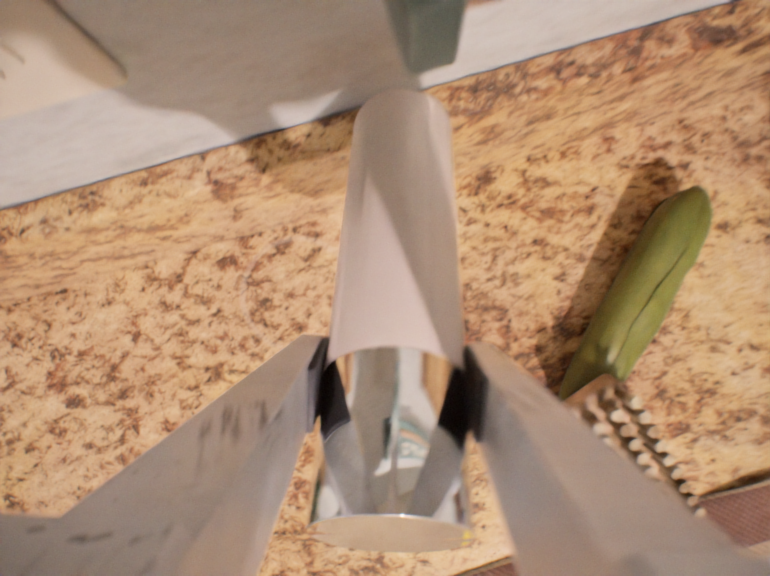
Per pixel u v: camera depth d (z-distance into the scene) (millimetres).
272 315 347
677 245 298
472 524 121
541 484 81
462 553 325
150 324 351
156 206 258
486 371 130
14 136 204
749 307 331
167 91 201
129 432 344
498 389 115
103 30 161
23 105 178
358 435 121
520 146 319
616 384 287
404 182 169
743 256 334
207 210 283
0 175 229
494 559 324
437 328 140
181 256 354
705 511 318
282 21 179
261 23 178
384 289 144
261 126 249
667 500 70
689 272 335
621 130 343
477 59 241
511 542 97
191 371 346
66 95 179
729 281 333
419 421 122
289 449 112
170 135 235
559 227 343
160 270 354
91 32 161
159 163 258
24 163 225
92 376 349
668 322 333
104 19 157
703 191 305
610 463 81
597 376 304
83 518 52
